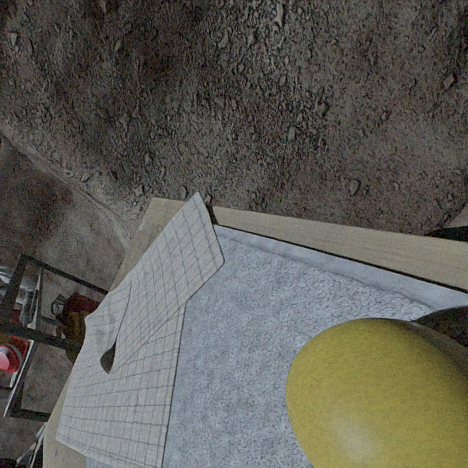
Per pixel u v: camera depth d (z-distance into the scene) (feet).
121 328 1.214
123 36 2.202
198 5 2.225
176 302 0.878
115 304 1.396
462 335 0.319
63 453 1.469
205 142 2.608
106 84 2.317
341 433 0.235
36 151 2.649
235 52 2.385
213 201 2.772
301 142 2.539
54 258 8.797
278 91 2.441
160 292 0.994
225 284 0.707
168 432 0.734
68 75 2.251
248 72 2.429
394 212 2.536
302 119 2.483
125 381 1.037
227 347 0.638
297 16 2.252
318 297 0.483
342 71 2.335
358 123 2.430
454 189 2.395
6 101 2.279
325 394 0.254
